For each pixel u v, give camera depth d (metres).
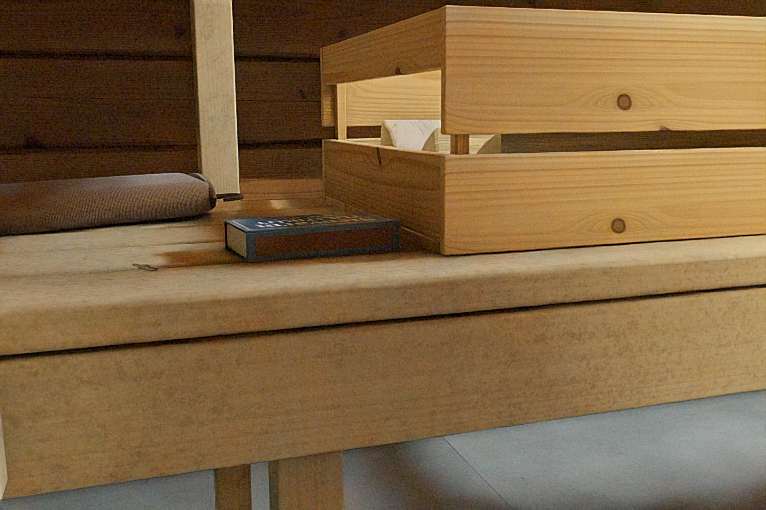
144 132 1.436
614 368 0.543
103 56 1.399
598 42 0.552
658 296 0.553
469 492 1.482
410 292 0.484
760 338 0.580
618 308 0.535
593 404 0.542
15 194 0.659
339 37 1.518
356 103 0.864
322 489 0.523
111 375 0.436
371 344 0.482
